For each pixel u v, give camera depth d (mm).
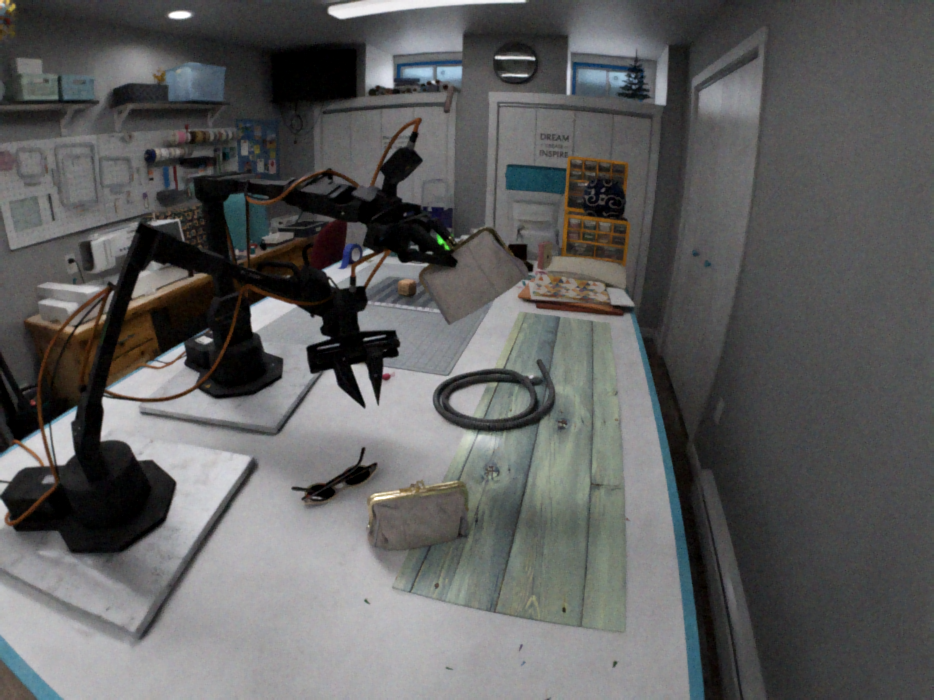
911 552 517
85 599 373
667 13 1991
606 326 1301
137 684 314
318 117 3516
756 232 1518
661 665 379
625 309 1462
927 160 559
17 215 1524
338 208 608
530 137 3197
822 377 965
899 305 663
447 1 2068
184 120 2516
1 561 381
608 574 505
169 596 426
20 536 427
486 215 3519
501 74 3003
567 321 1328
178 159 2544
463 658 404
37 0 1219
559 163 3222
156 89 2037
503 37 2899
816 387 991
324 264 2691
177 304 2758
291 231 3219
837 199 915
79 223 1907
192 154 2553
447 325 1271
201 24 2119
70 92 1503
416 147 3456
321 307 721
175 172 2494
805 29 971
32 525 442
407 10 2363
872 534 638
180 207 2429
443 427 818
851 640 594
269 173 3579
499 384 966
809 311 1072
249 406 817
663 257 3274
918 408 579
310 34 2746
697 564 1459
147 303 1882
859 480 726
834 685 589
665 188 3058
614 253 1852
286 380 920
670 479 676
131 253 461
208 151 2803
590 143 3094
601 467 709
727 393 1710
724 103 1893
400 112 3362
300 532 562
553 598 476
